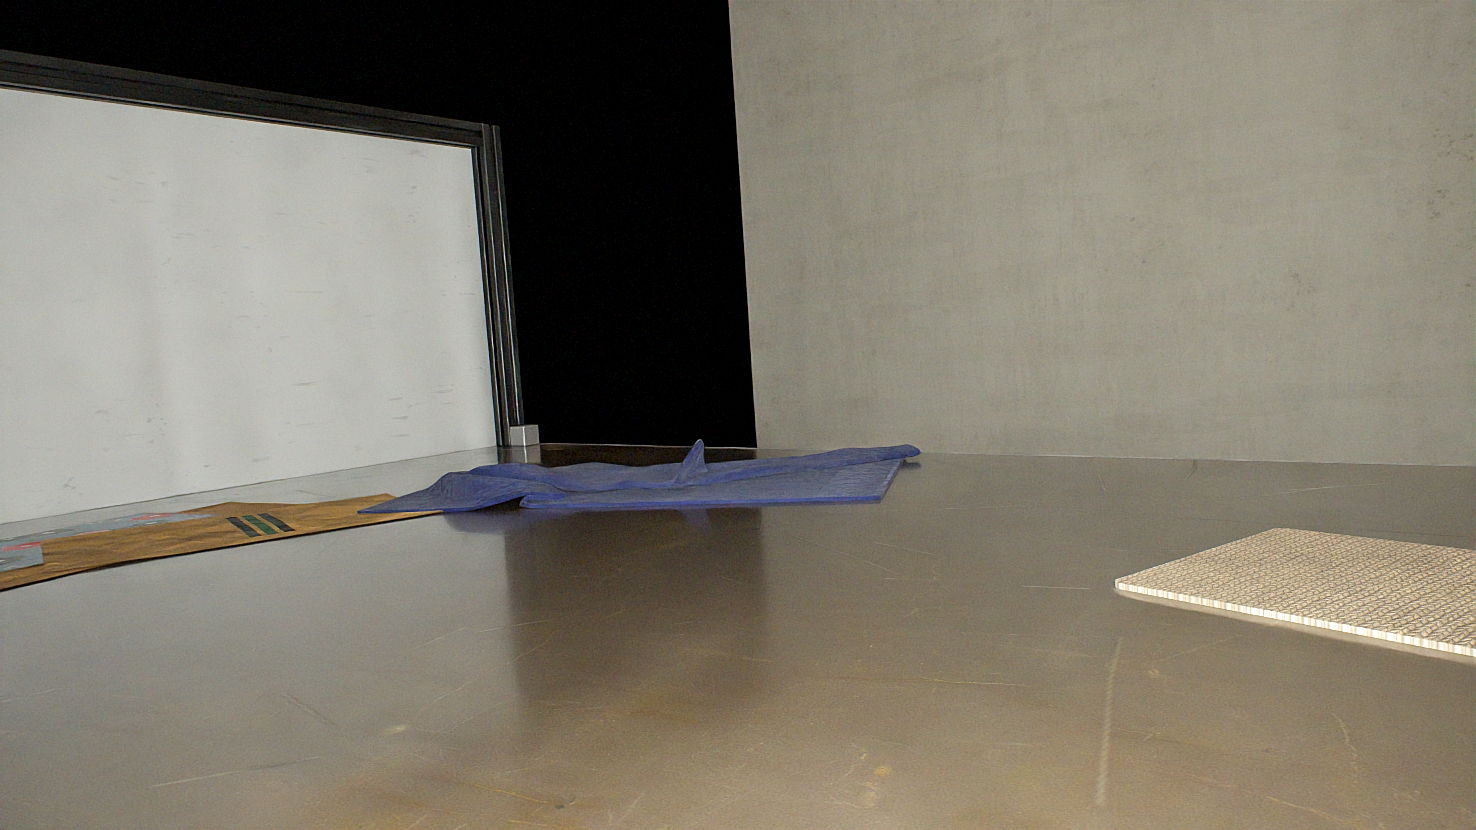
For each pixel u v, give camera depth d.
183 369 1.485
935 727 0.459
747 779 0.418
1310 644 0.538
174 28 1.769
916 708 0.482
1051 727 0.451
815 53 2.855
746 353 3.080
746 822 0.382
